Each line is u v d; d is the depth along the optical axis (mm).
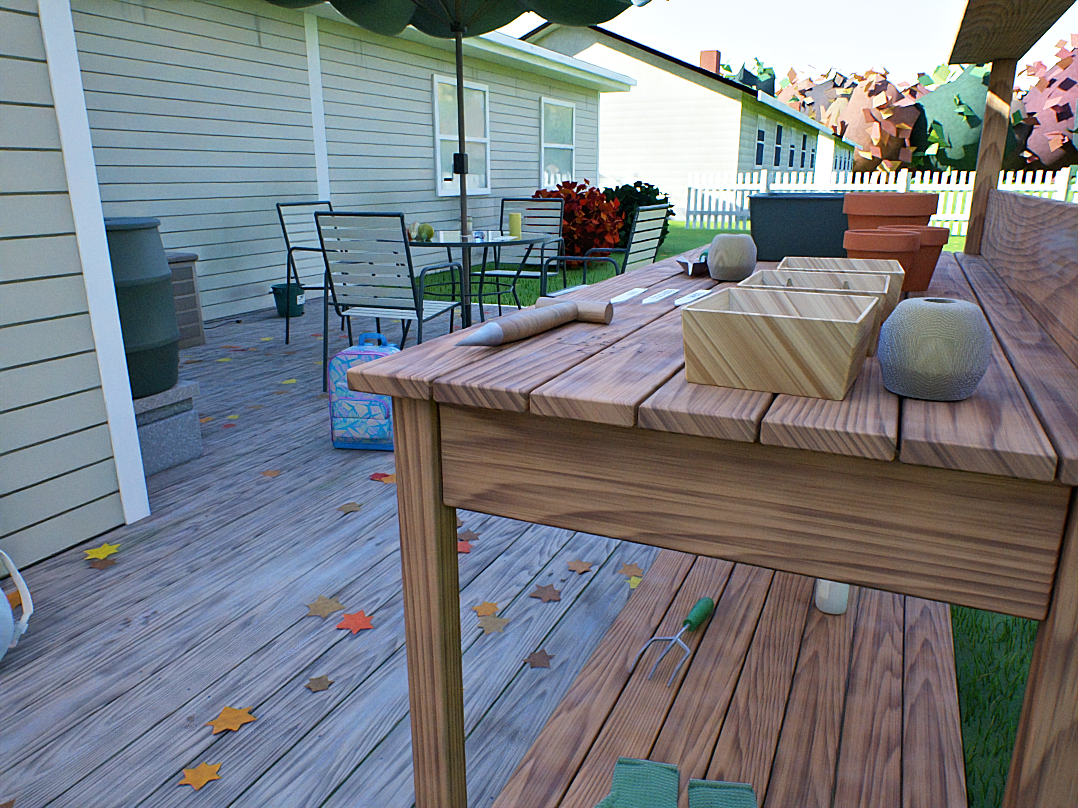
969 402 609
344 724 1588
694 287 1235
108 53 5047
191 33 5597
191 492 2759
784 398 622
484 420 719
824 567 620
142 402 2836
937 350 591
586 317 933
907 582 596
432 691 821
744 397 625
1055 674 557
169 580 2159
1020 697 1658
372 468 2979
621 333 879
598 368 721
